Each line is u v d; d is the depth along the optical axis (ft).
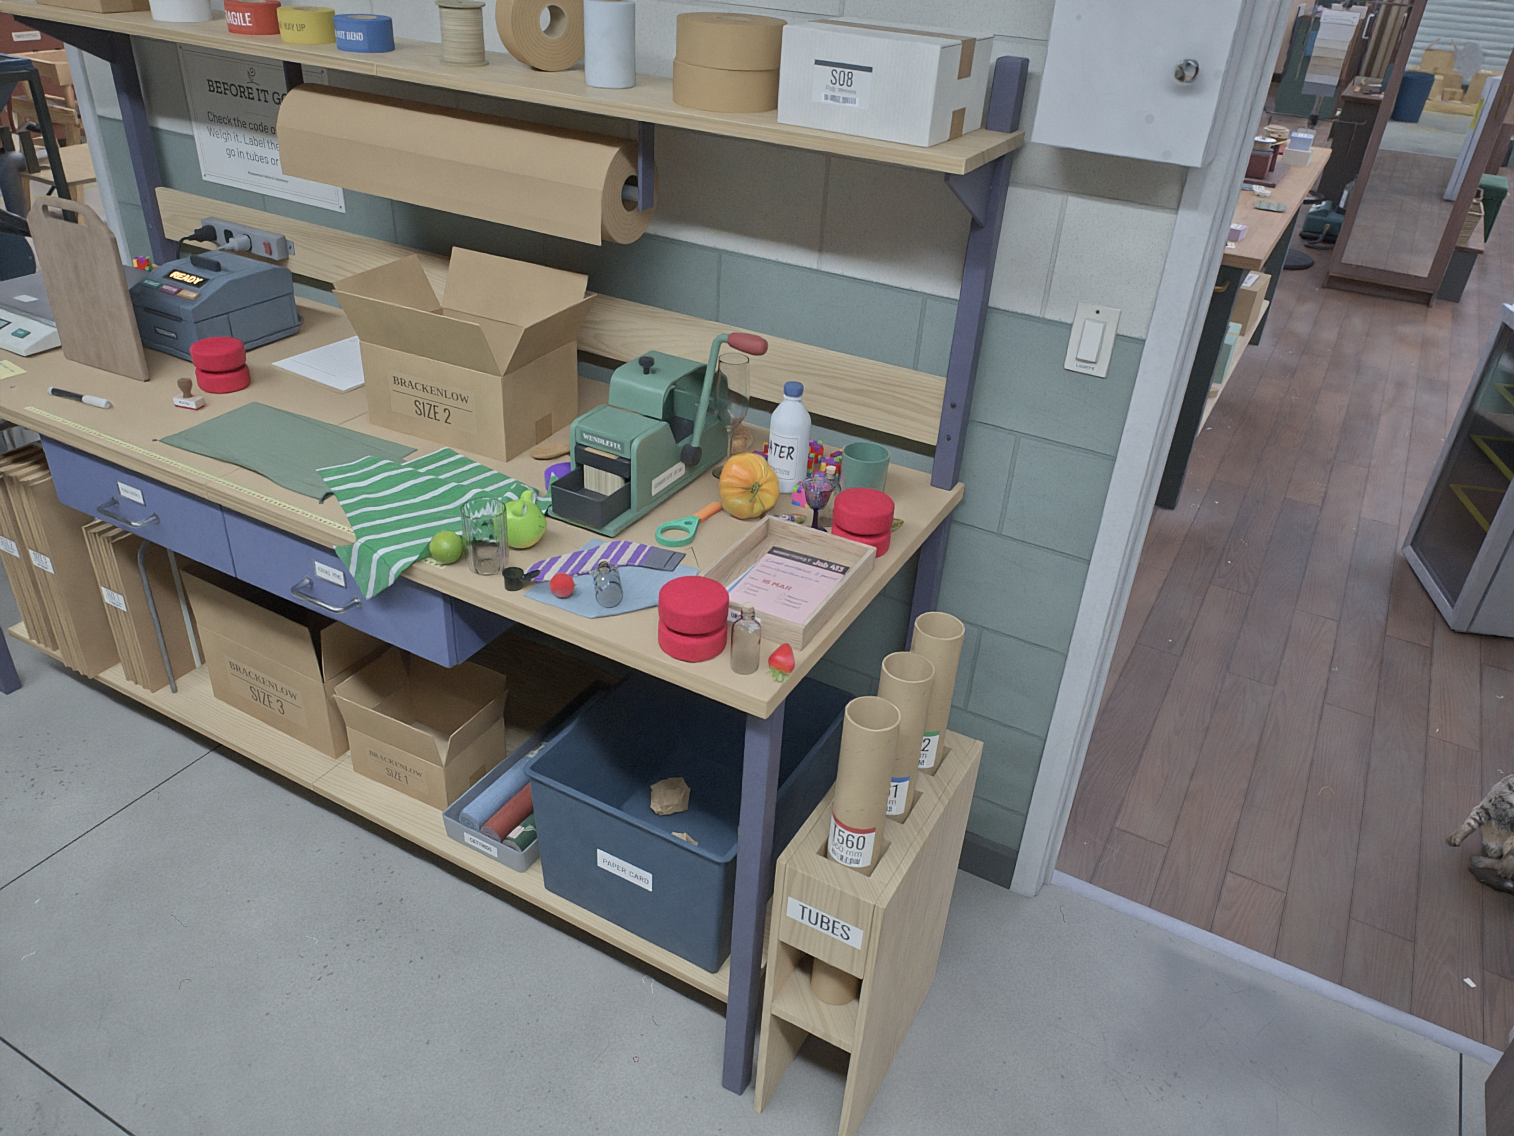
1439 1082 6.786
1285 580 11.748
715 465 6.677
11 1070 6.354
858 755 5.014
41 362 7.424
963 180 5.275
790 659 4.878
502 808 7.272
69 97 19.192
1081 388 6.128
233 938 7.196
